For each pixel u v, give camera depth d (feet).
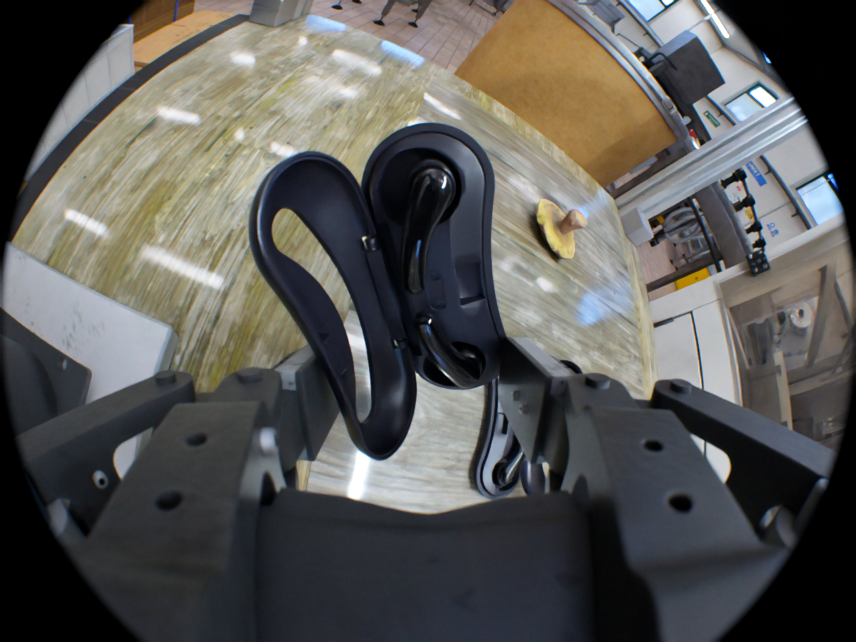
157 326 0.293
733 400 0.985
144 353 0.275
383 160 0.214
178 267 0.364
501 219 0.761
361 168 0.591
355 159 0.590
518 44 1.473
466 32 8.258
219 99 0.459
